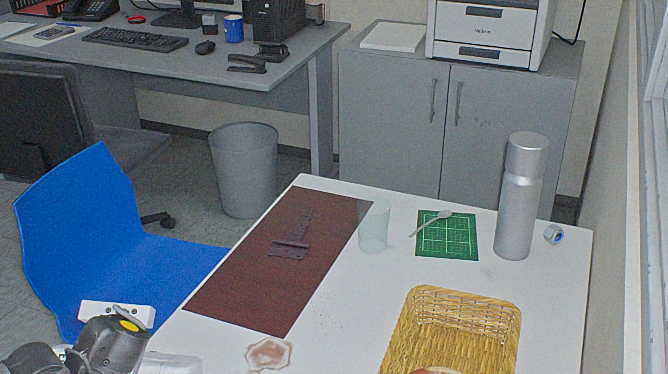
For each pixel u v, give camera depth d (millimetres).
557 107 2187
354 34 2846
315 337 1139
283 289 1250
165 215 2695
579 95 2597
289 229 1429
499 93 2242
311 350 1112
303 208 1504
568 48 2403
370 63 2376
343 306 1210
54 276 1537
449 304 1132
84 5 2951
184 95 3173
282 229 1429
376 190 1577
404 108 2411
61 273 1563
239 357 1099
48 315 2272
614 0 2380
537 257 1335
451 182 2487
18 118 2012
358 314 1190
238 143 2881
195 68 2341
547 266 1309
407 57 2331
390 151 2525
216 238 2674
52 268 1533
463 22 2192
